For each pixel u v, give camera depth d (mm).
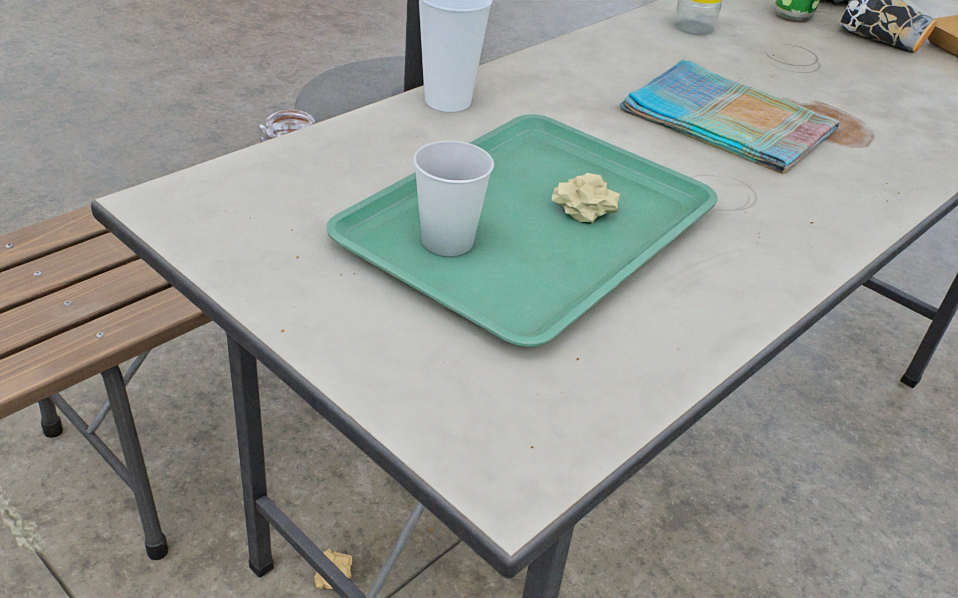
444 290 882
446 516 689
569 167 1084
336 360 799
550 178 1061
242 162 1040
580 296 889
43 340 1216
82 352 1190
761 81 1320
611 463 732
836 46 1440
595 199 975
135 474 1342
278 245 924
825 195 1085
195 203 969
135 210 950
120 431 1295
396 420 749
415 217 976
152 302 1277
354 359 802
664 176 1059
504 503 692
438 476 707
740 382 838
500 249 942
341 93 2539
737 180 1097
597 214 988
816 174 1122
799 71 1356
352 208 947
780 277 949
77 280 1310
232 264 893
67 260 1334
